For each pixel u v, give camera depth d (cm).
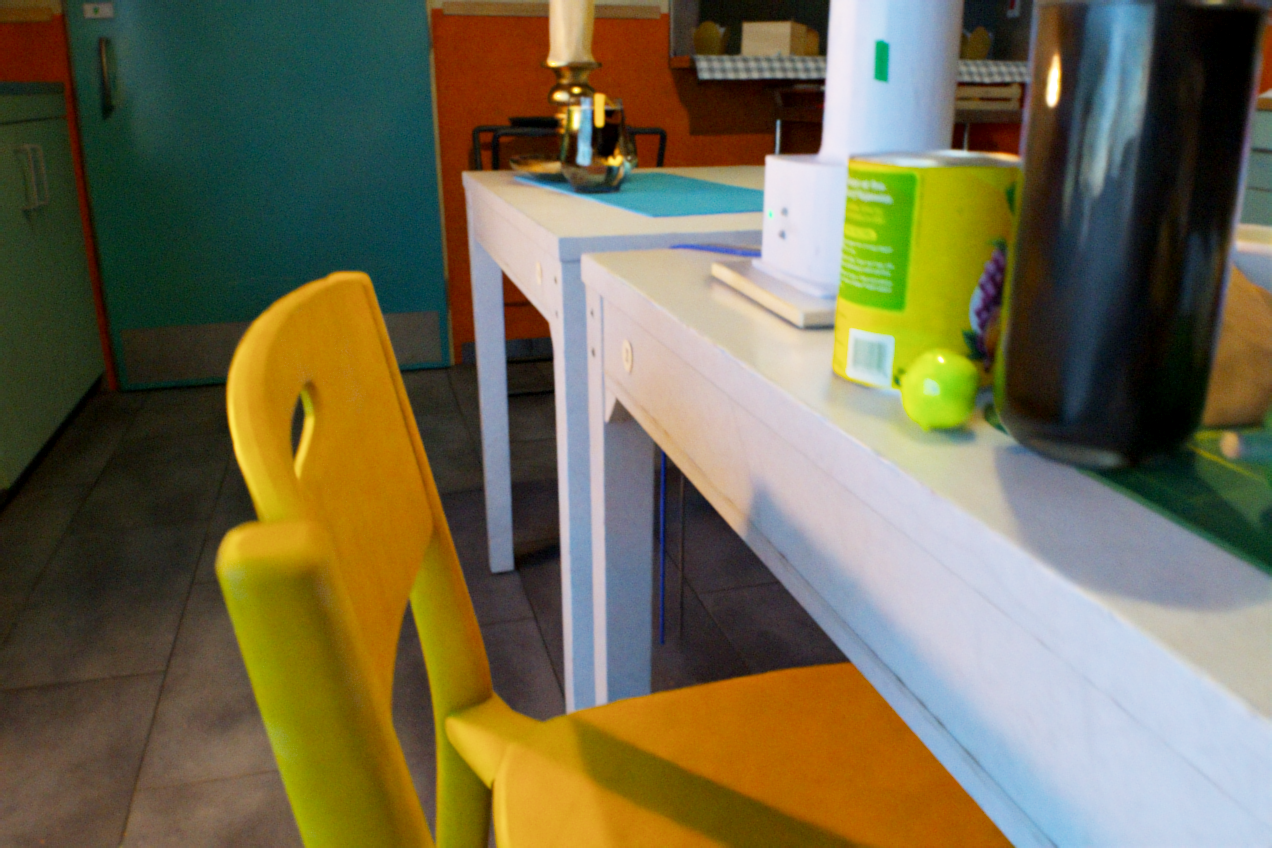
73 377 257.0
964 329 41.9
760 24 310.3
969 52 357.7
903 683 37.1
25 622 166.7
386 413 58.8
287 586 23.3
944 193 39.9
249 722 141.3
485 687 71.1
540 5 297.5
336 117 287.3
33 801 123.4
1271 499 31.4
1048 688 28.8
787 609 172.0
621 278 70.5
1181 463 34.5
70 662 155.2
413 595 66.9
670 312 59.7
